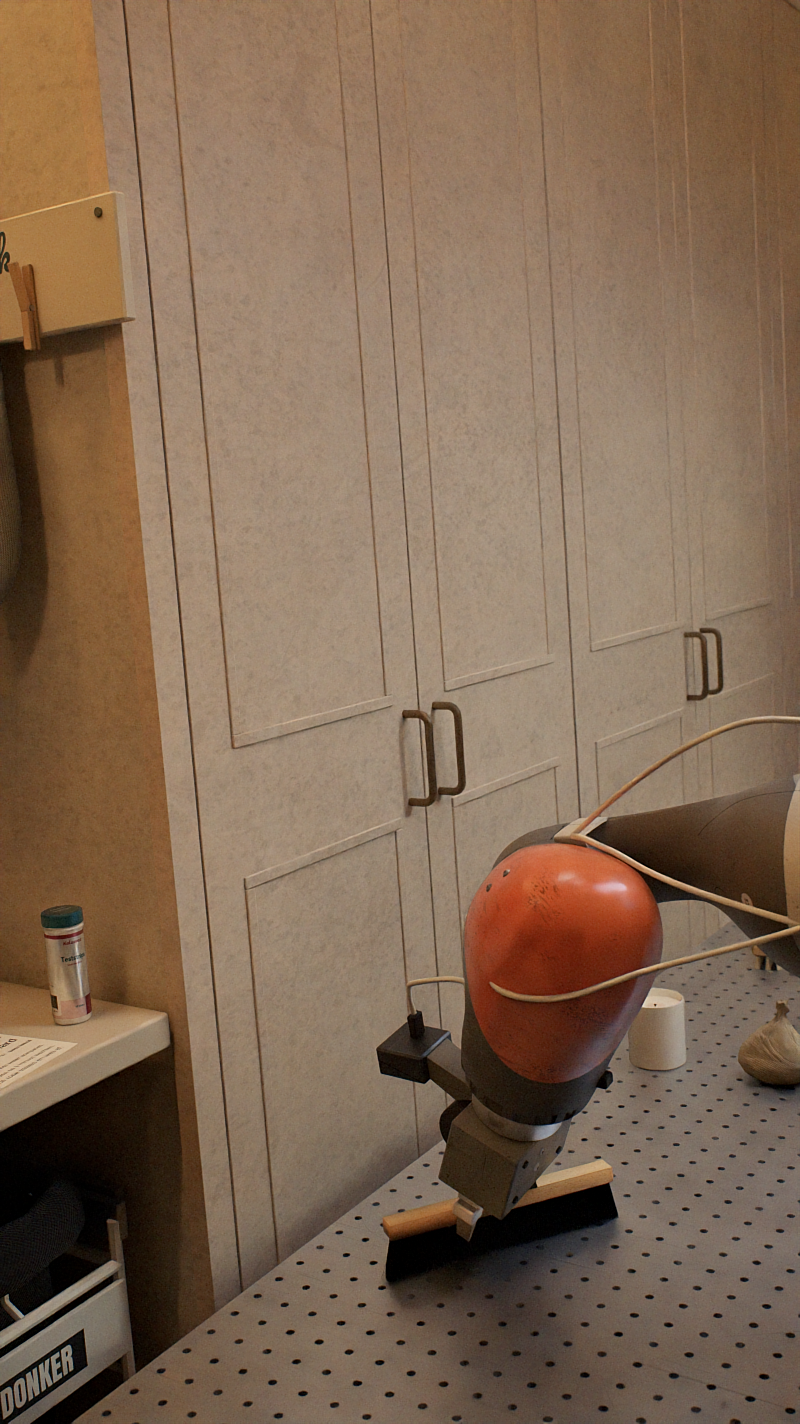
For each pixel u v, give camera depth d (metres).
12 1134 1.418
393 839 1.497
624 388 1.943
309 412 1.365
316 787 1.385
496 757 1.672
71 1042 1.188
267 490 1.315
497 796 1.676
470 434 1.611
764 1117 1.256
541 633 1.758
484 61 1.622
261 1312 1.004
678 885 0.893
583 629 1.853
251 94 1.287
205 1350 0.962
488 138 1.633
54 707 1.288
